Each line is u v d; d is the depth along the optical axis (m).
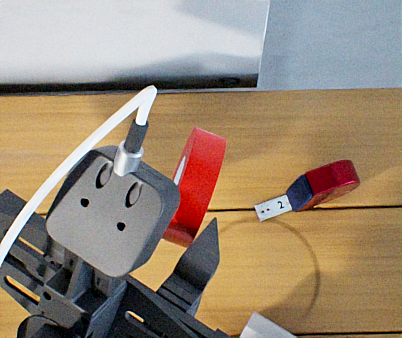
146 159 0.926
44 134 0.931
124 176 0.504
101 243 0.511
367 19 1.065
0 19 0.823
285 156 0.926
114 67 0.925
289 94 0.940
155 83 0.966
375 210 0.915
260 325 0.847
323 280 0.901
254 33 0.860
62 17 0.822
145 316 0.571
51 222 0.517
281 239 0.909
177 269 0.601
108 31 0.850
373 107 0.937
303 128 0.932
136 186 0.505
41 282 0.600
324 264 0.904
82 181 0.511
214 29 0.850
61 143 0.929
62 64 0.916
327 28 1.085
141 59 0.909
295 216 0.914
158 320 0.568
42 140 0.930
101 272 0.531
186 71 0.938
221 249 0.907
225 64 0.924
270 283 0.900
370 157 0.926
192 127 0.933
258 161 0.925
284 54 1.150
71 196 0.513
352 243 0.908
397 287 0.899
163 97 0.939
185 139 0.930
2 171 0.924
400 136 0.931
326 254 0.906
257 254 0.906
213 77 0.954
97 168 0.508
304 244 0.908
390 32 1.098
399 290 0.899
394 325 0.892
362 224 0.912
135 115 0.935
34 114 0.936
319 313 0.894
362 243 0.908
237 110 0.936
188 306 0.589
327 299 0.897
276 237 0.910
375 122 0.934
